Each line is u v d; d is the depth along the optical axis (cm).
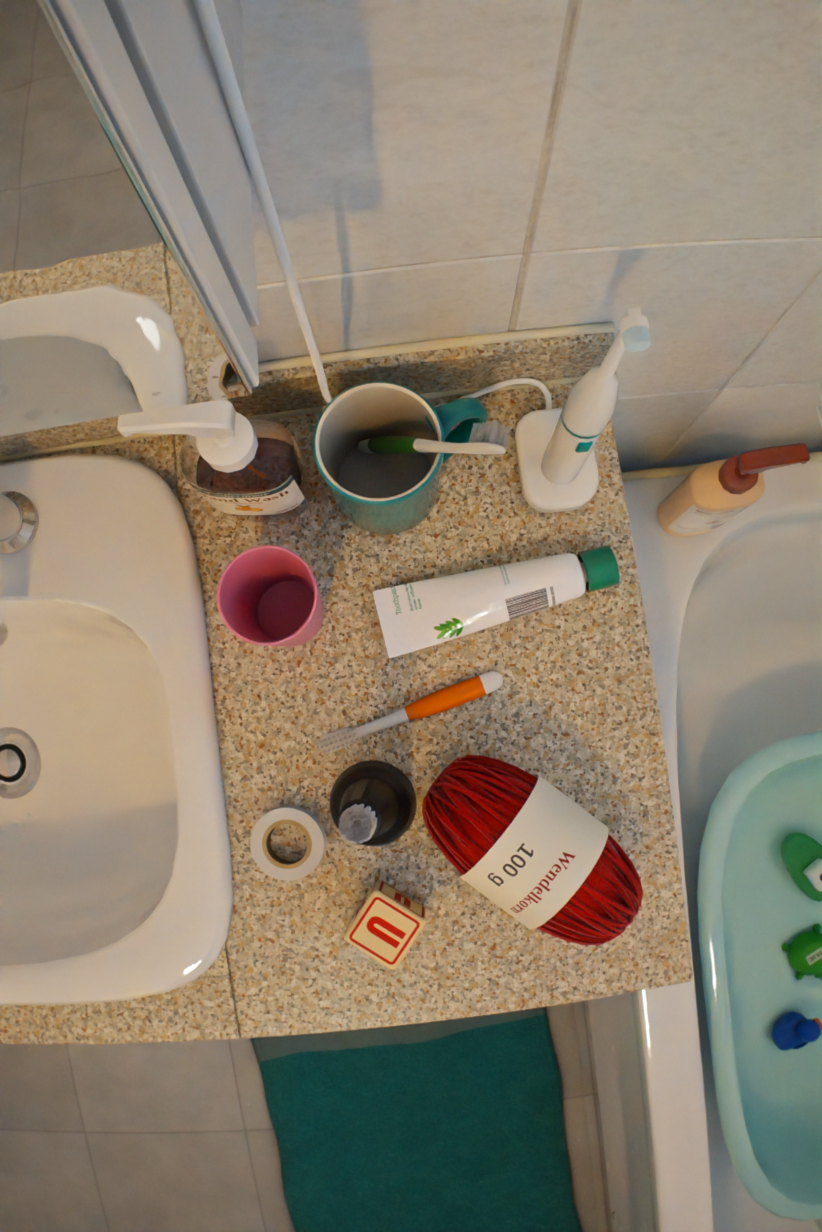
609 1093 113.7
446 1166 129.3
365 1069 132.0
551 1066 131.5
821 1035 119.2
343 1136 130.1
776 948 121.4
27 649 70.6
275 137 33.0
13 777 70.6
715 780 125.9
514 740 57.5
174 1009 54.8
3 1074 131.6
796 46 29.5
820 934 119.4
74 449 60.6
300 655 58.4
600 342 55.4
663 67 30.9
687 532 86.3
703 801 125.5
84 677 71.5
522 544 59.4
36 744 71.1
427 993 55.1
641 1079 84.0
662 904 55.9
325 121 32.4
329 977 55.2
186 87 15.9
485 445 43.1
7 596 57.6
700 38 29.1
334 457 56.6
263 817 55.4
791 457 69.5
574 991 55.1
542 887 48.3
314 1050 132.4
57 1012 54.7
